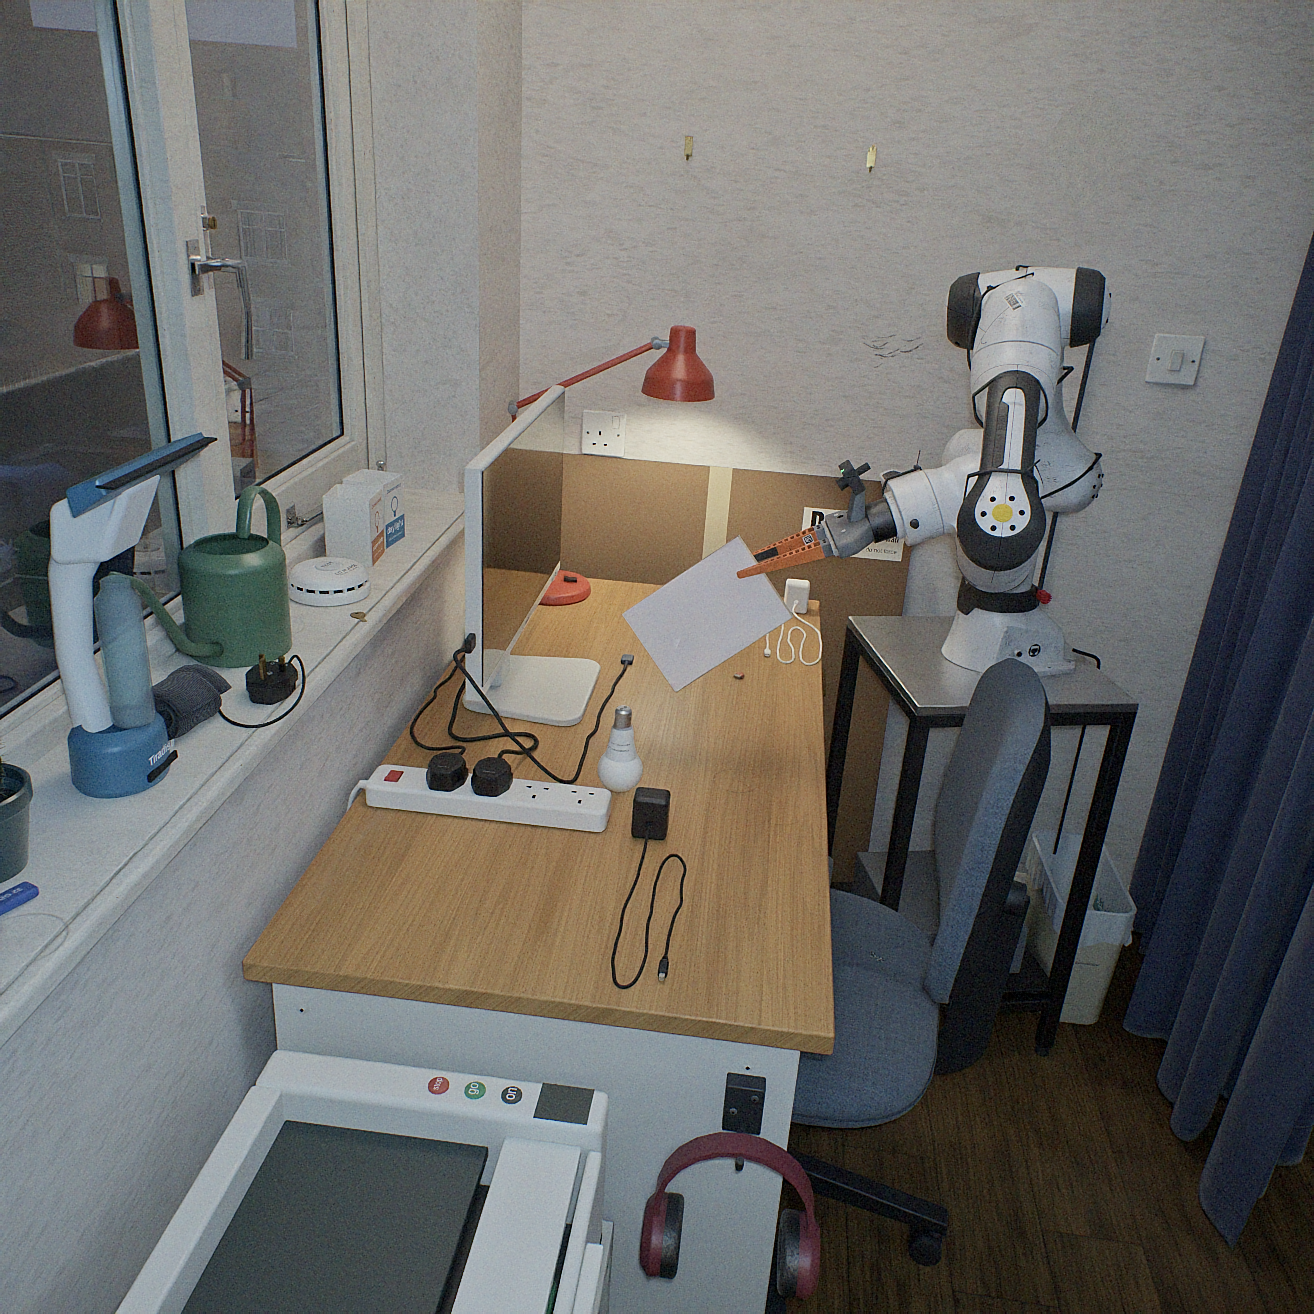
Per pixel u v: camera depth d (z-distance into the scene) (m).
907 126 1.984
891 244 2.060
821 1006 1.158
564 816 1.416
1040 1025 2.151
